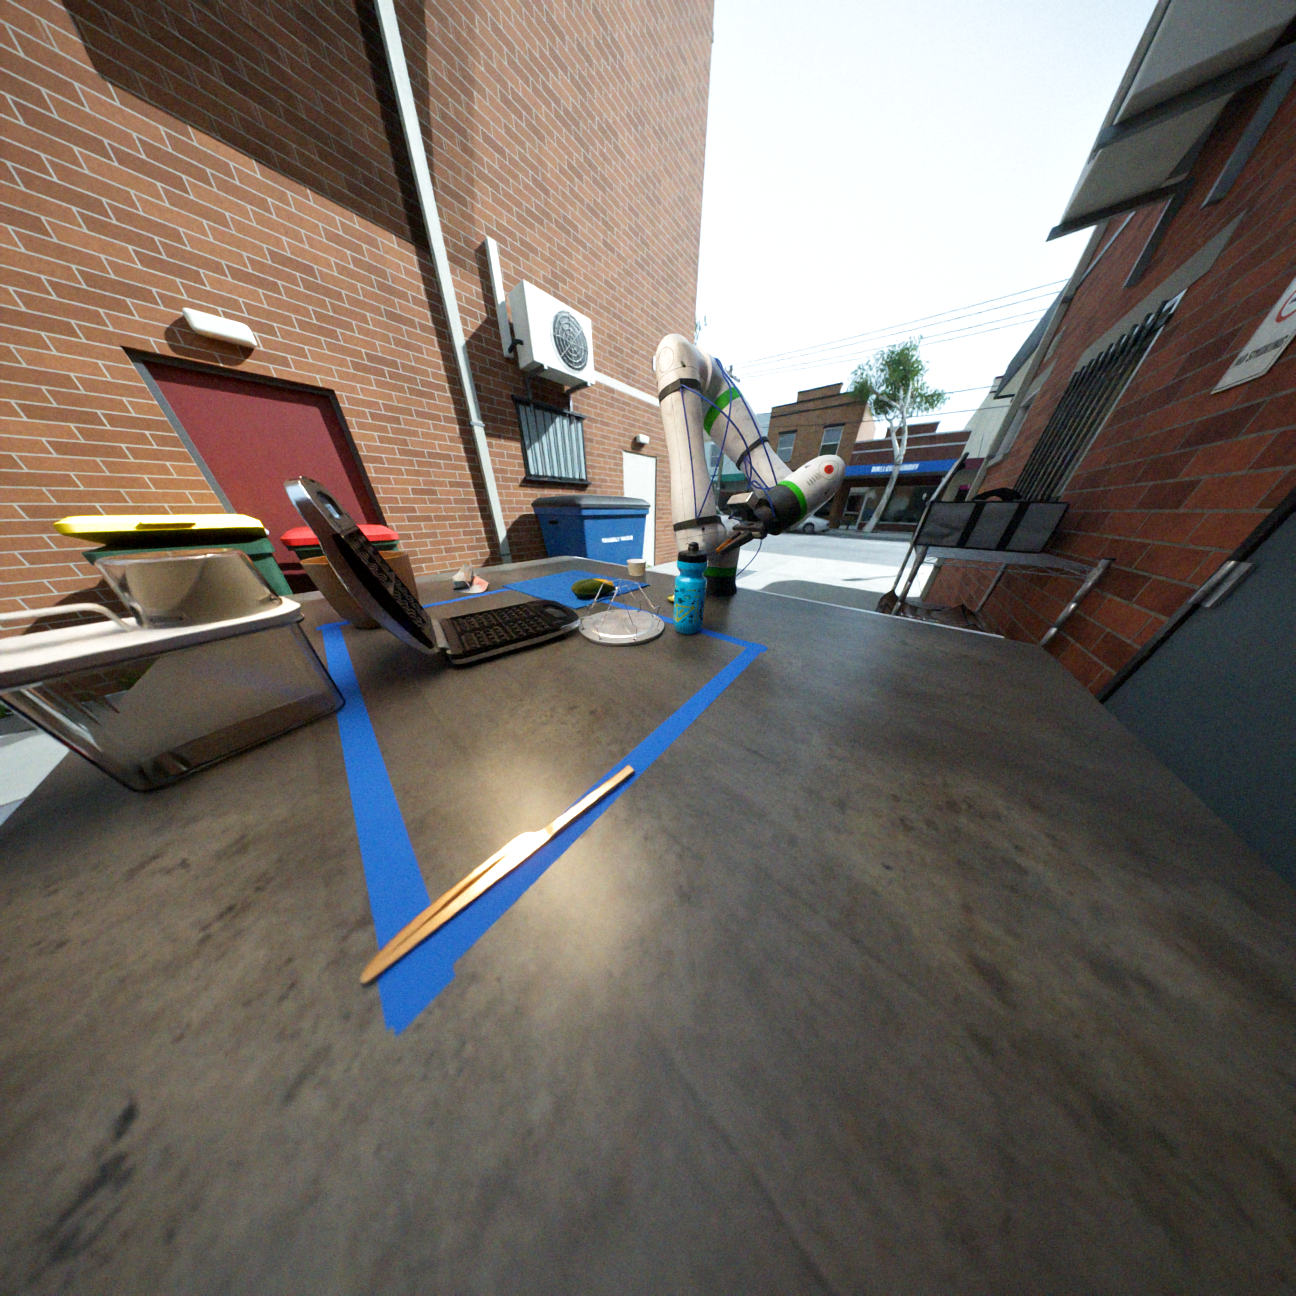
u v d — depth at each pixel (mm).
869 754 335
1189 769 550
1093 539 1060
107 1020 155
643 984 171
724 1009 163
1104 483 1120
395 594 457
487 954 182
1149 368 1115
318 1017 158
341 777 300
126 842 238
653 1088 140
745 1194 118
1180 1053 149
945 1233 111
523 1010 161
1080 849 241
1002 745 349
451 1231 111
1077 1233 111
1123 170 1289
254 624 304
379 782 295
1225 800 488
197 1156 123
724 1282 104
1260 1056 148
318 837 245
